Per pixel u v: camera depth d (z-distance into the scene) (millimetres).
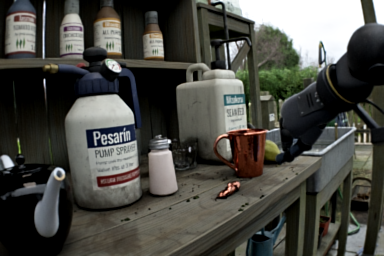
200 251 353
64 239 304
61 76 760
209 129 762
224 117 740
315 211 840
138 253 313
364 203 2073
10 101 680
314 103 342
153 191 531
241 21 1490
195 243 345
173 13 1034
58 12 778
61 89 803
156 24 914
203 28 1233
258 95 1589
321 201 875
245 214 433
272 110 1890
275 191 512
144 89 1048
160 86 1107
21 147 706
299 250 739
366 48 241
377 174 1254
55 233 274
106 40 778
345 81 283
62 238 297
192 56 993
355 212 2107
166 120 1125
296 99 370
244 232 504
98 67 495
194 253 344
